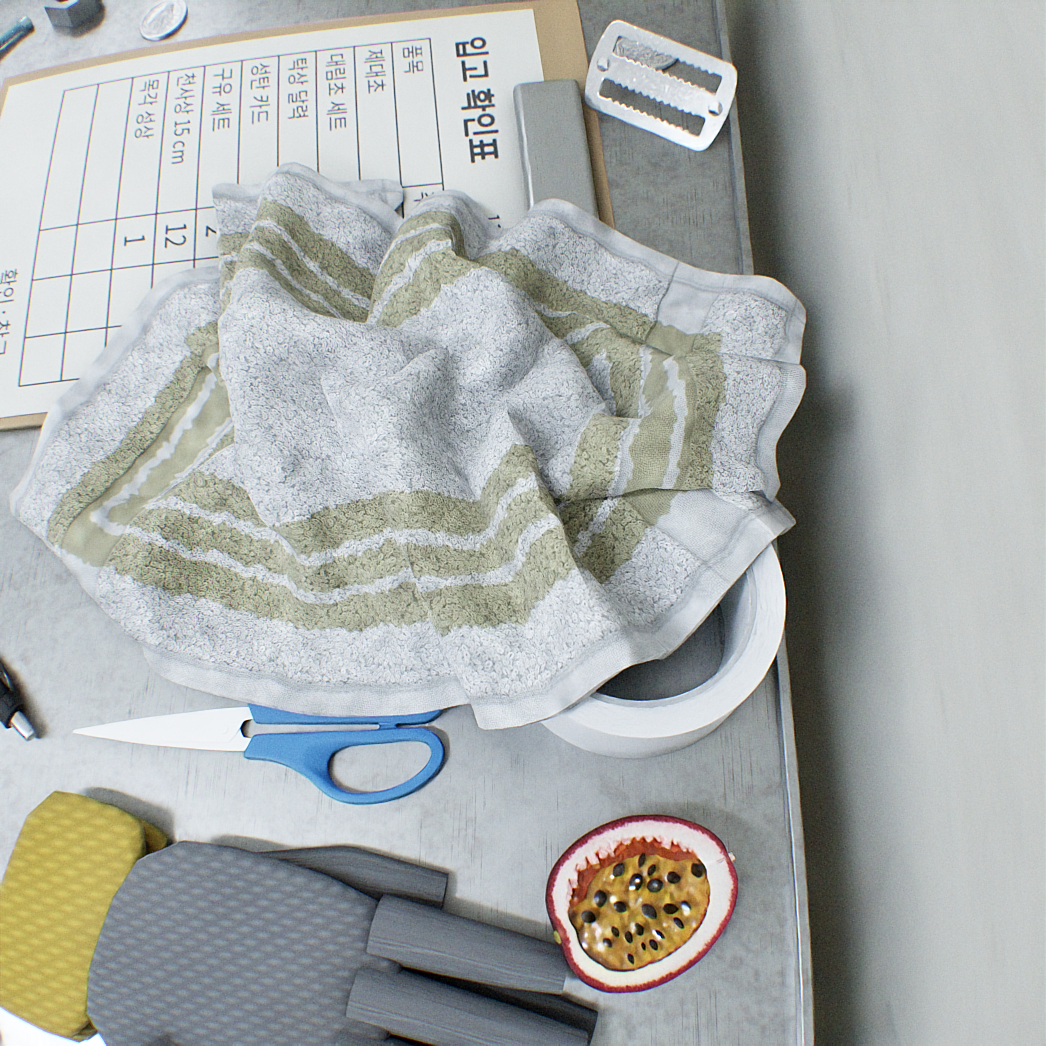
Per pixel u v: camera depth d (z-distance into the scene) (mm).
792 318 424
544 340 385
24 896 331
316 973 319
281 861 337
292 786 362
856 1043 376
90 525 382
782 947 338
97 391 415
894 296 352
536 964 317
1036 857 240
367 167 462
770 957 336
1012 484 261
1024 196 248
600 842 324
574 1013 325
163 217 454
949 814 300
